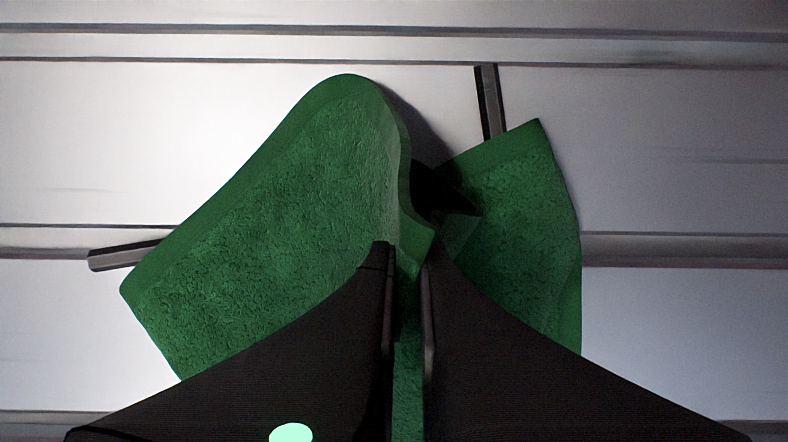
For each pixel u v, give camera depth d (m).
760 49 0.205
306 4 0.193
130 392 0.207
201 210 0.195
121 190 0.199
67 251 0.208
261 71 0.195
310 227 0.183
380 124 0.167
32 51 0.206
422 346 0.114
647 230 0.200
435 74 0.195
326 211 0.181
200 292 0.188
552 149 0.197
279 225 0.188
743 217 0.200
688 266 0.202
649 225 0.200
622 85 0.195
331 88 0.187
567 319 0.201
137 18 0.193
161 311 0.188
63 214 0.200
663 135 0.197
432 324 0.101
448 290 0.110
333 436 0.072
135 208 0.200
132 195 0.200
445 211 0.145
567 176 0.198
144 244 0.197
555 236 0.180
